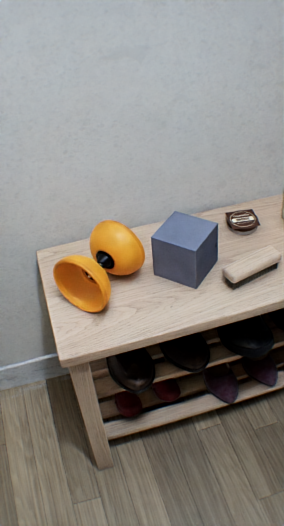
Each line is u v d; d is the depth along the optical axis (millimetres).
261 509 1176
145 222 1286
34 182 1137
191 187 1257
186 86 1089
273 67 1109
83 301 1083
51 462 1323
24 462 1327
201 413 1399
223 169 1248
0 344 1408
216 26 1018
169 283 1111
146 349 1251
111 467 1299
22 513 1218
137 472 1284
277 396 1414
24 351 1448
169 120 1130
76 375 1038
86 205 1211
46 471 1304
